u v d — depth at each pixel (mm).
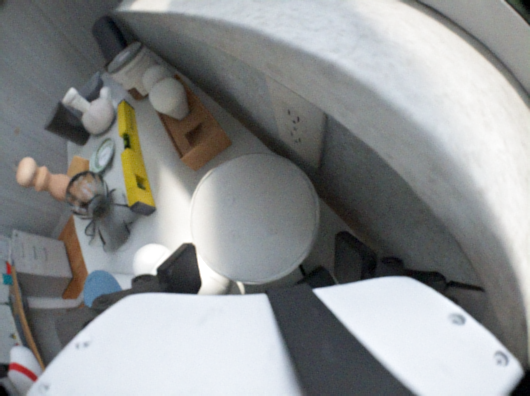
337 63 56
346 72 55
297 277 238
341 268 103
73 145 467
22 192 853
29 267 759
